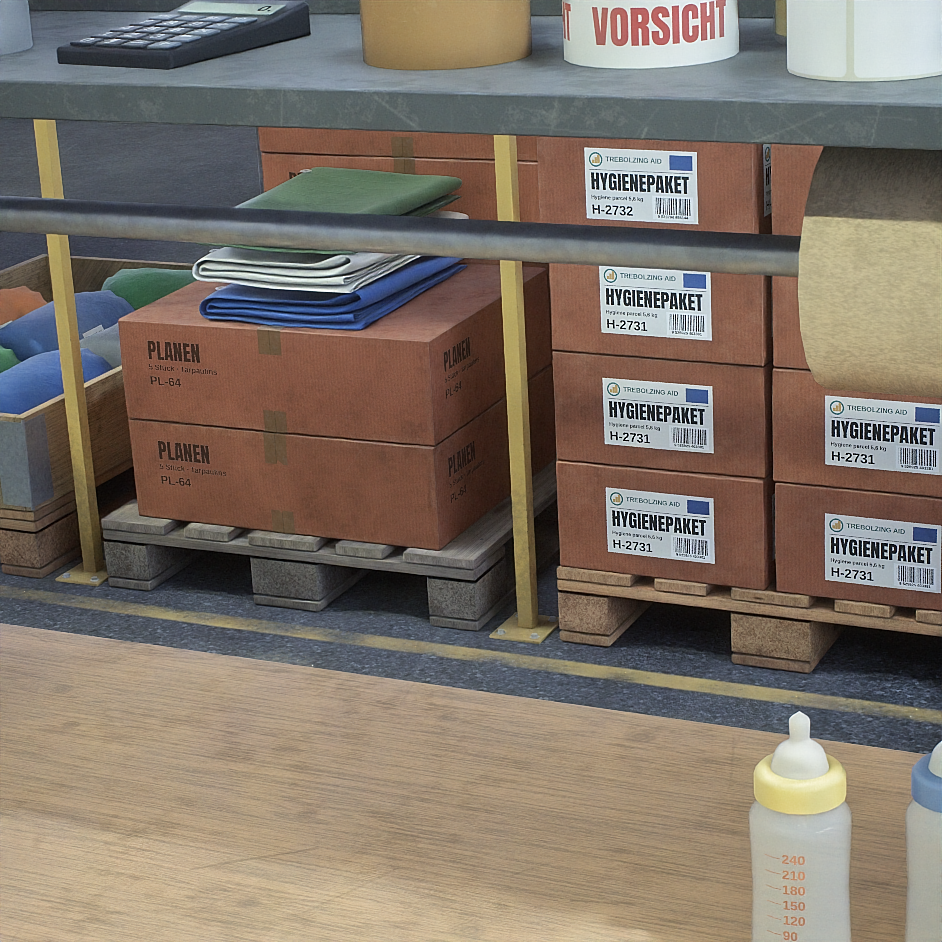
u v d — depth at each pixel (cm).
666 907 155.8
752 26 154.9
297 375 432.5
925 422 382.6
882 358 141.3
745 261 149.1
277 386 435.1
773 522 405.2
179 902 159.8
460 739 182.1
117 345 506.5
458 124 137.1
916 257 137.5
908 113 125.7
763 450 397.5
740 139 130.1
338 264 428.4
